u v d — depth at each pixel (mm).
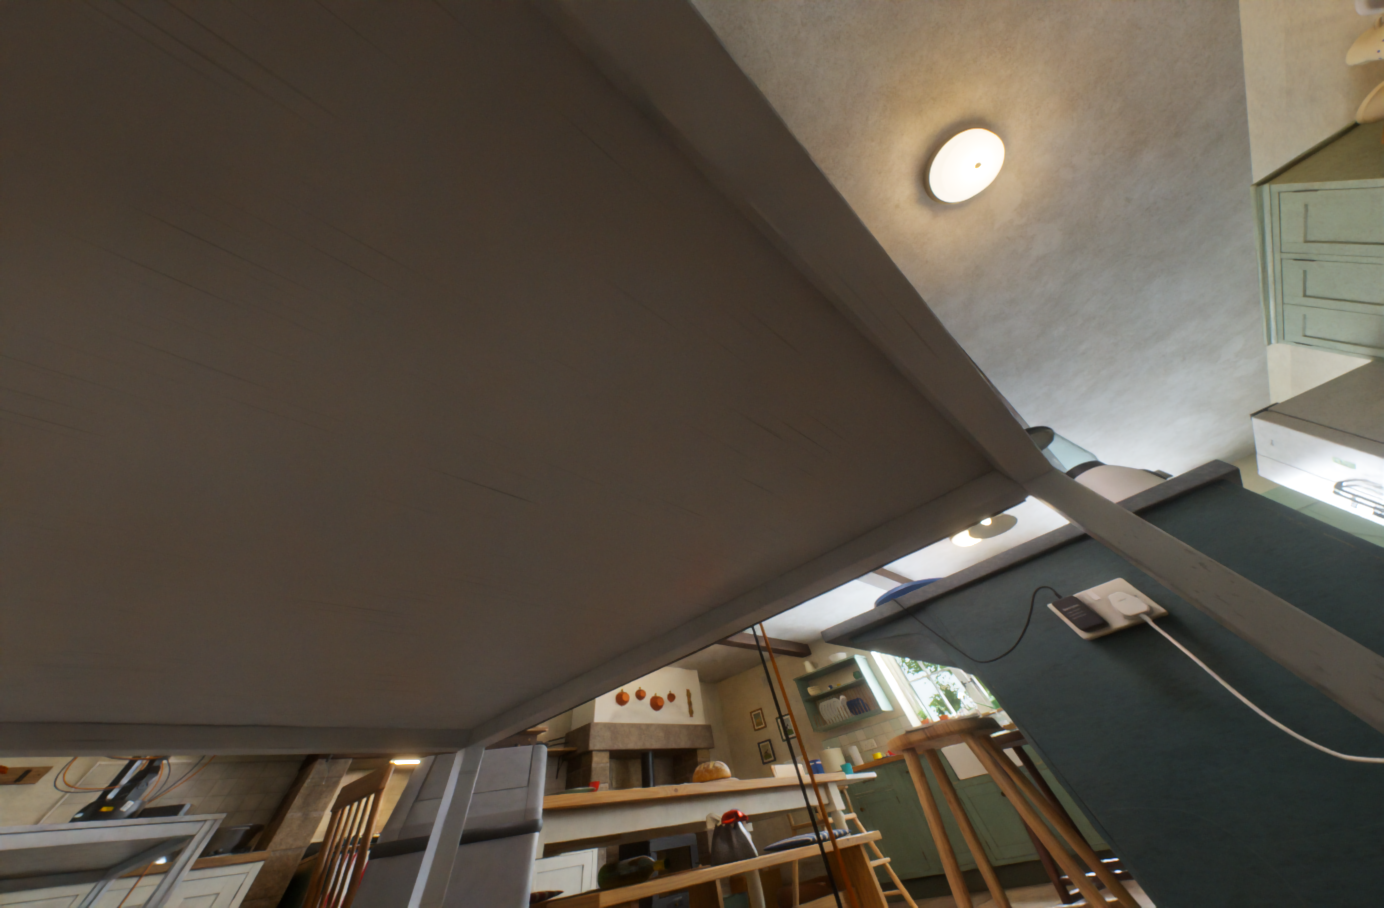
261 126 174
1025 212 1769
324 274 216
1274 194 1515
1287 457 2131
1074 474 1024
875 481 420
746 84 164
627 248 229
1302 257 1645
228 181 185
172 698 524
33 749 499
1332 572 629
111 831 1144
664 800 1751
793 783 2135
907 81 1394
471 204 204
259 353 240
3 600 353
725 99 166
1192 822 582
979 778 3057
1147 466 3414
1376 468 1760
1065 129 1567
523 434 310
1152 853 589
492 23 163
